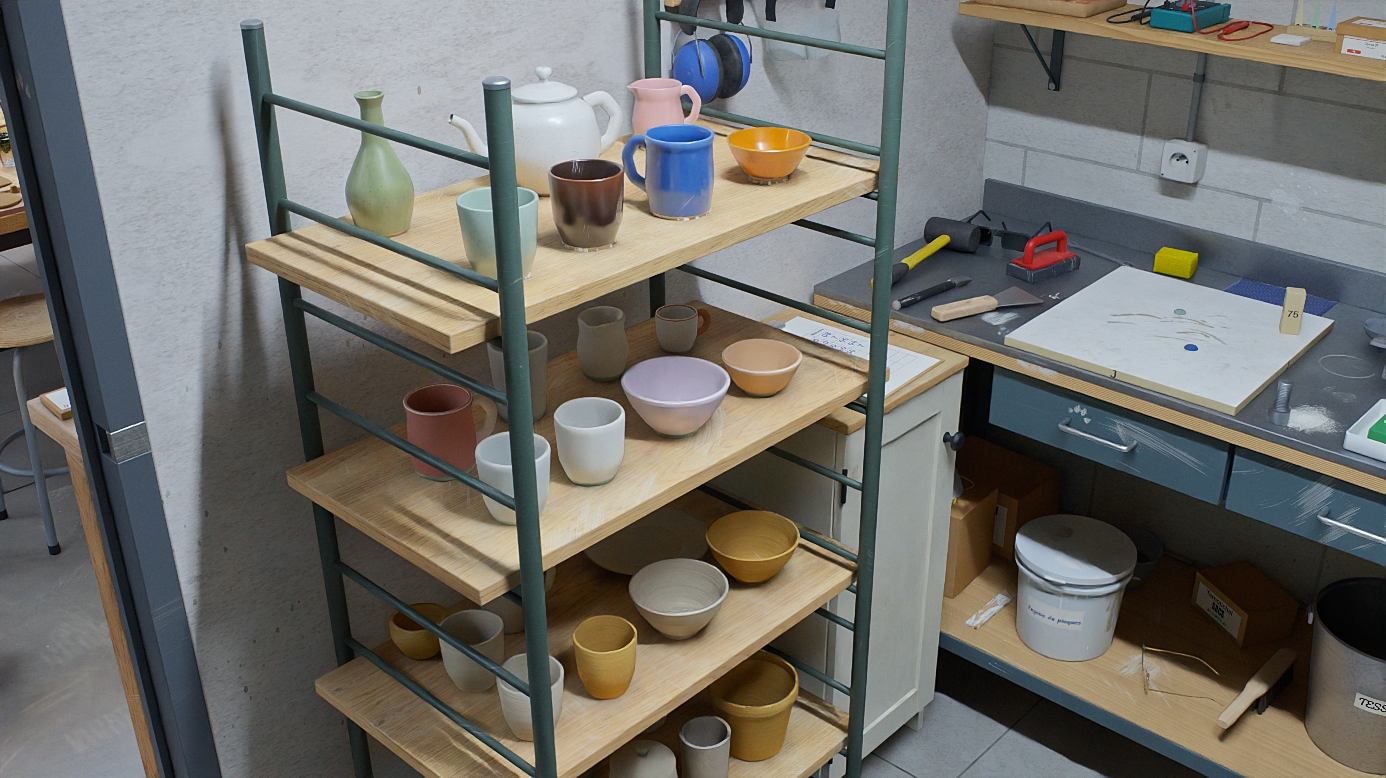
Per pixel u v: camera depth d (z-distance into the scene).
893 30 1.651
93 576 3.164
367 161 1.518
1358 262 2.407
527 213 1.389
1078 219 2.746
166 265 1.566
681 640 1.885
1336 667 2.214
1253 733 2.355
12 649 2.910
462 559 1.494
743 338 2.027
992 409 2.345
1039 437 2.296
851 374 1.914
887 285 1.800
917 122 2.648
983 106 2.814
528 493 1.404
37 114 1.410
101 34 1.430
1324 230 2.430
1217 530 2.784
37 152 1.445
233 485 1.726
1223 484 2.093
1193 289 2.450
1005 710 2.723
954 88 2.711
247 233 1.633
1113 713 2.412
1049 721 2.691
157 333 1.584
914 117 2.635
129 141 1.489
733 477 2.305
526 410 1.364
